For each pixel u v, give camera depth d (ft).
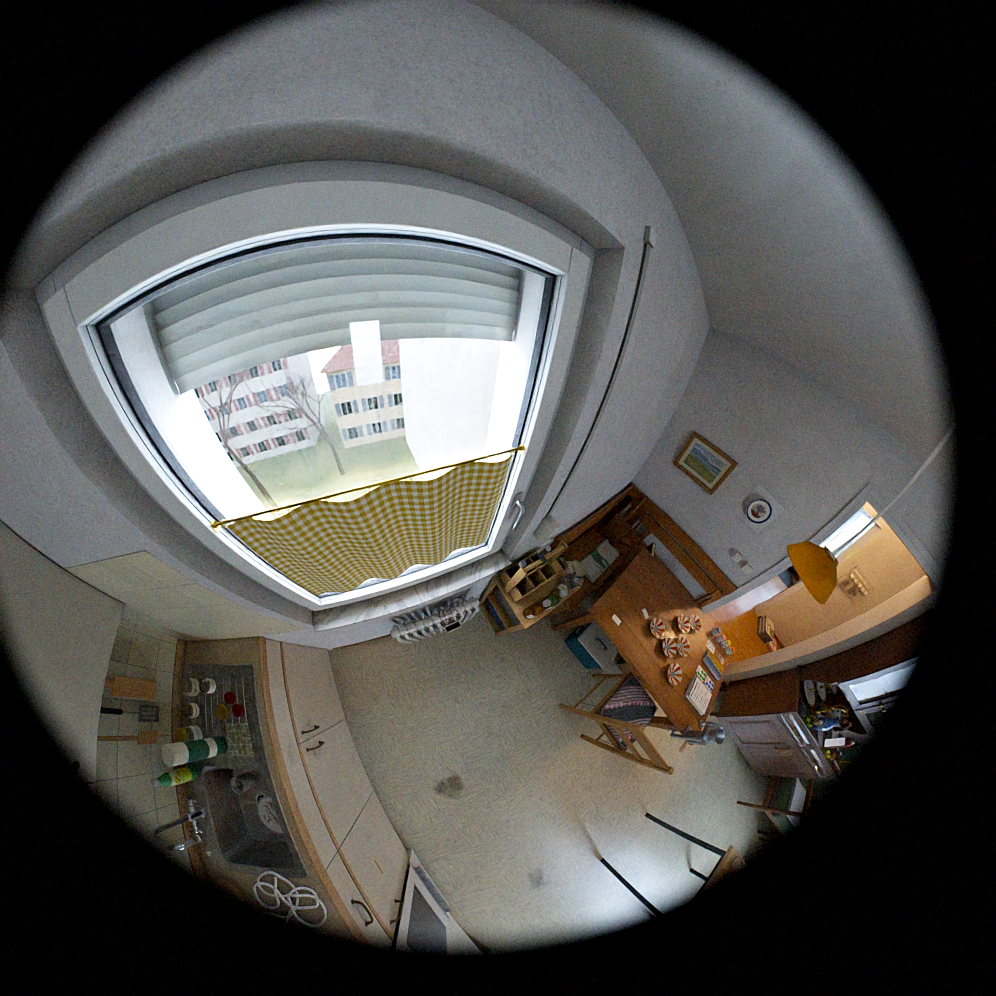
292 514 1.077
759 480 1.781
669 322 1.279
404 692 2.918
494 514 2.286
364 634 3.137
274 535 1.076
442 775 1.321
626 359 1.309
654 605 2.625
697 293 1.185
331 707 1.908
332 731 1.427
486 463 1.626
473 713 2.618
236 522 0.898
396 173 0.298
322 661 2.695
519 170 0.297
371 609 2.285
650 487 4.732
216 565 0.859
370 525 1.441
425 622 2.753
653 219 0.473
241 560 0.984
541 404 1.426
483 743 1.999
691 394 3.099
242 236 0.208
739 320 1.120
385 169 0.272
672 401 2.999
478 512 2.071
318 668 2.423
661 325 1.247
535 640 4.098
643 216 0.461
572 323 1.067
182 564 0.550
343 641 3.078
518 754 1.713
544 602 2.358
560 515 2.946
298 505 1.061
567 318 1.028
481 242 0.611
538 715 2.473
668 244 0.631
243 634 1.381
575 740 1.767
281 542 1.141
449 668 3.523
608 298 0.906
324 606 1.976
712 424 2.762
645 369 1.575
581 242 0.732
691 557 3.465
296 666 1.918
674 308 1.172
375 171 0.266
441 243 0.612
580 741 1.714
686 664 1.449
